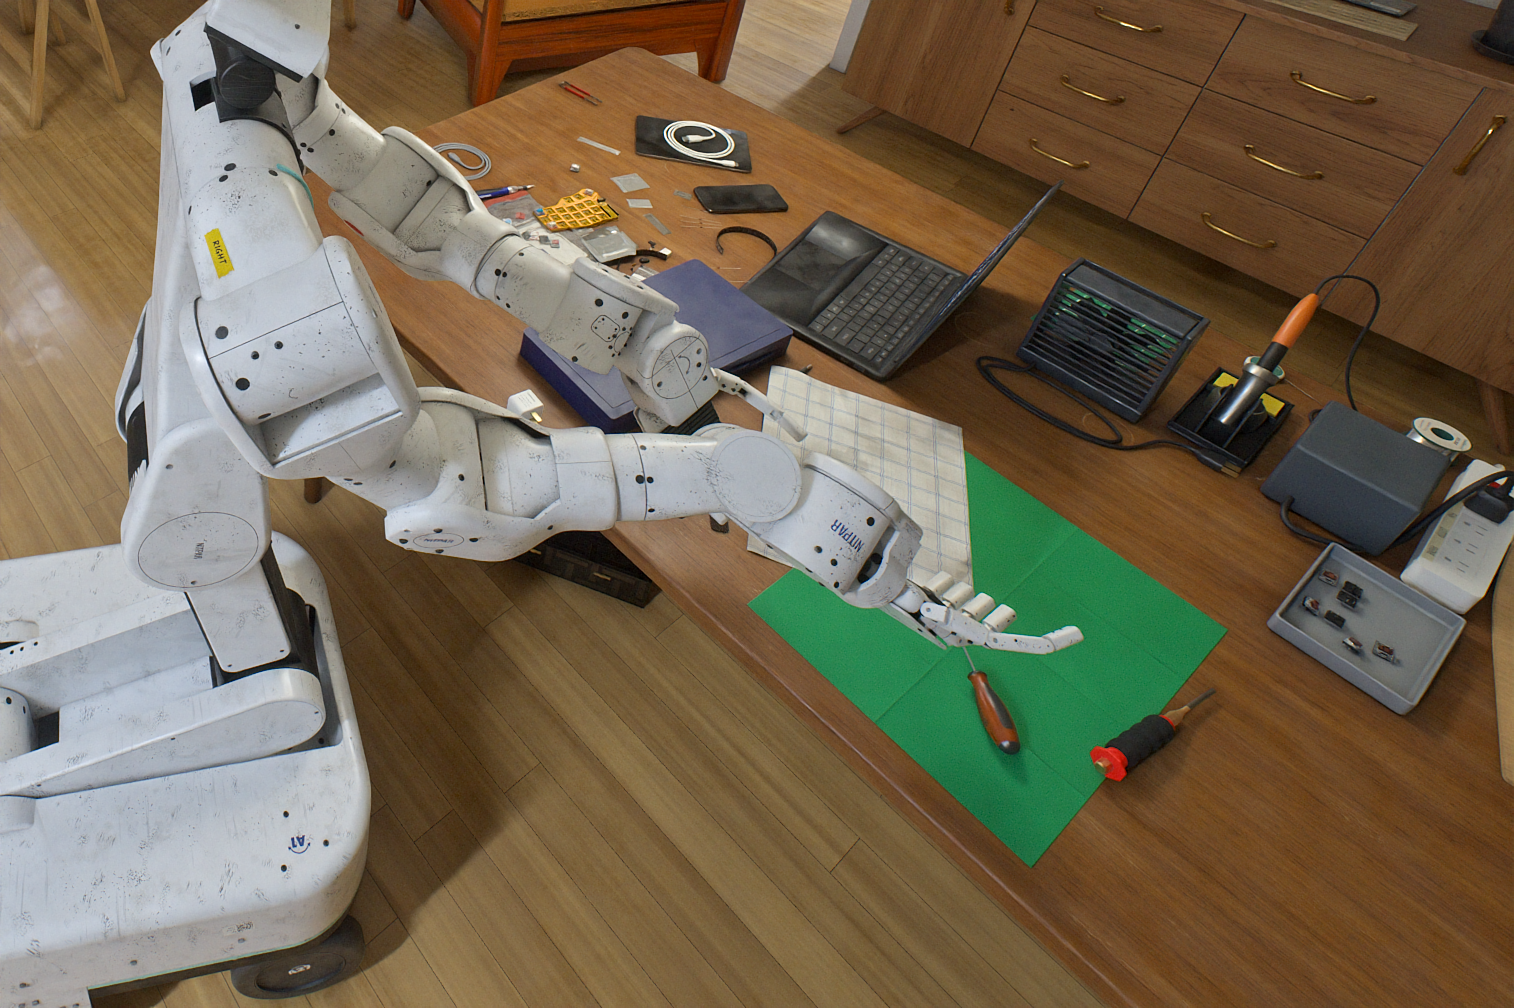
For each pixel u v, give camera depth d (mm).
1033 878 907
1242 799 963
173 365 983
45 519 2060
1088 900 894
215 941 1231
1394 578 1136
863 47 3098
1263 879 908
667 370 1023
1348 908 890
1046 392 1391
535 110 1994
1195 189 2510
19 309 2574
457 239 1123
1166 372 1292
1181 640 1095
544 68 3403
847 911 1510
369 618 1889
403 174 1169
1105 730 1015
